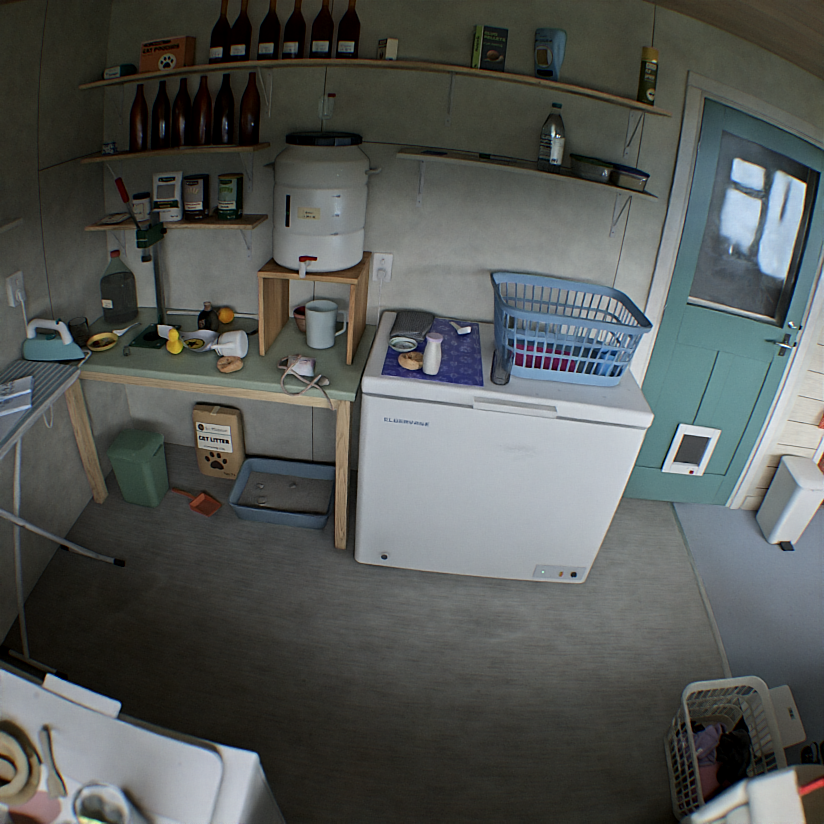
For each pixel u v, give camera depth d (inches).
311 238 68.76
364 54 66.55
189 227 75.35
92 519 86.30
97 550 80.64
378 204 79.31
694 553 92.44
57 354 63.87
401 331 75.91
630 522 99.27
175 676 64.33
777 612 78.95
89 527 84.58
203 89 69.91
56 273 71.21
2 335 60.36
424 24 63.35
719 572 88.16
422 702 66.21
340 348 81.93
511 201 77.25
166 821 20.44
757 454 96.01
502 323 68.60
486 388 67.62
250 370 74.39
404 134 73.11
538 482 73.59
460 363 72.31
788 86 58.39
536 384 69.72
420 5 61.63
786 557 91.14
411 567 84.40
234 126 73.38
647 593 84.13
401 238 81.97
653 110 59.43
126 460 84.66
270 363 76.46
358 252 73.76
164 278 87.96
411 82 68.61
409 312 81.92
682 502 105.15
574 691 68.18
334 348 81.78
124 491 89.46
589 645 75.16
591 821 50.51
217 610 75.22
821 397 88.02
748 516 102.03
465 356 74.16
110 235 83.84
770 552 92.51
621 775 56.05
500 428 69.52
